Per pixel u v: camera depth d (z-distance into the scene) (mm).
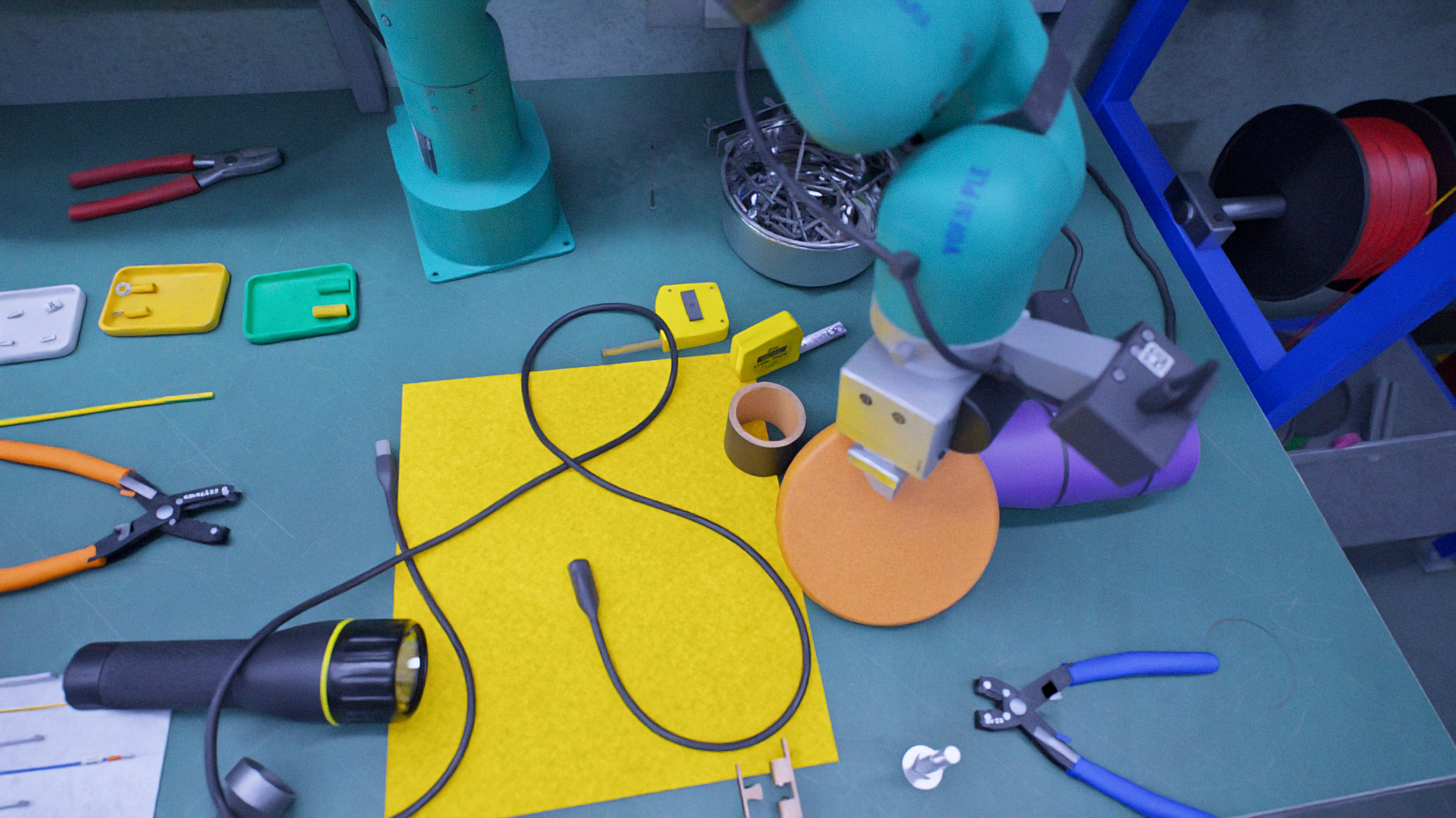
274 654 478
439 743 508
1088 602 587
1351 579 610
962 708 543
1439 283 584
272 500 586
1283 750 542
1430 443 890
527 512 591
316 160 761
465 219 651
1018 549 605
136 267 670
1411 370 1463
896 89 331
